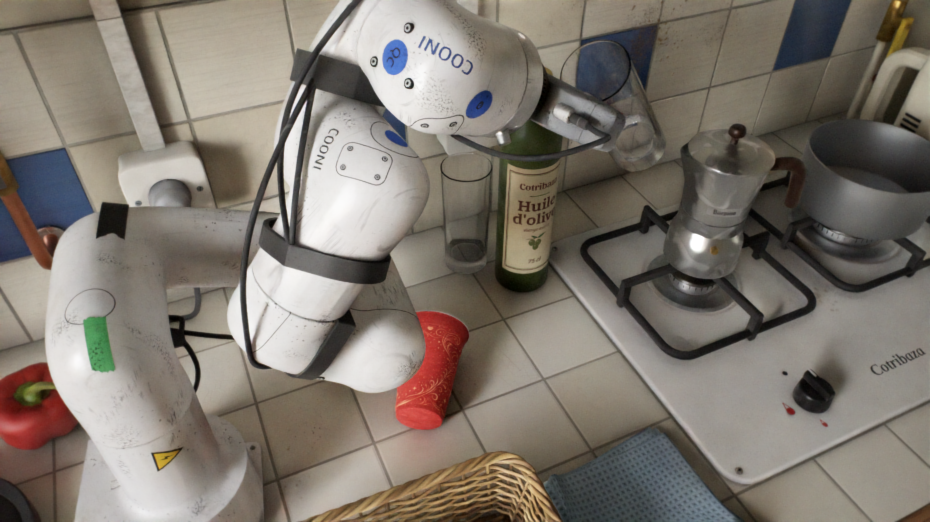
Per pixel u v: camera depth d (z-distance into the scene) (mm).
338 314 507
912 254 877
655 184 1055
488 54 416
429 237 961
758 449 705
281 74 739
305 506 667
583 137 504
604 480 673
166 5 652
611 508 656
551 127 508
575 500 655
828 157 986
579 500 657
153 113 696
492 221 987
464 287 889
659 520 648
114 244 518
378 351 545
